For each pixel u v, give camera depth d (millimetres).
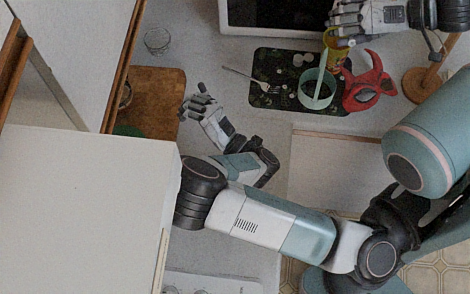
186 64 1344
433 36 1377
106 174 421
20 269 386
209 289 1080
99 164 425
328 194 1789
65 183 418
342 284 1568
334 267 781
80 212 407
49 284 381
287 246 778
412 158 683
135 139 435
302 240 777
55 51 539
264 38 1378
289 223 765
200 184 718
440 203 830
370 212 859
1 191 416
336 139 1356
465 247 2013
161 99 1258
